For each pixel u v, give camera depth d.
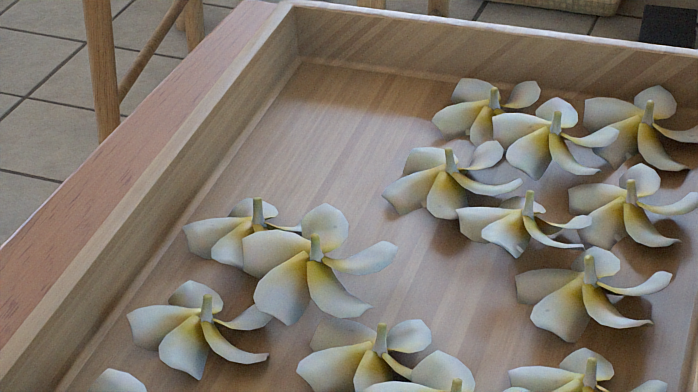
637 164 0.760
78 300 0.630
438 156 0.753
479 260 0.691
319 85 0.835
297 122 0.801
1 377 0.576
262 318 0.648
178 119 0.819
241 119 0.788
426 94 0.825
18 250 0.716
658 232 0.705
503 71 0.827
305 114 0.808
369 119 0.802
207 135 0.747
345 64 0.854
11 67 2.444
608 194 0.720
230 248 0.681
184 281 0.681
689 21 2.434
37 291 0.688
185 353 0.623
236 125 0.782
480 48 0.825
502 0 2.607
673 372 0.621
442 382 0.592
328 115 0.807
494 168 0.759
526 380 0.607
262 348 0.639
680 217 0.718
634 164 0.760
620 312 0.656
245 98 0.792
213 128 0.754
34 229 0.731
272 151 0.776
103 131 1.937
